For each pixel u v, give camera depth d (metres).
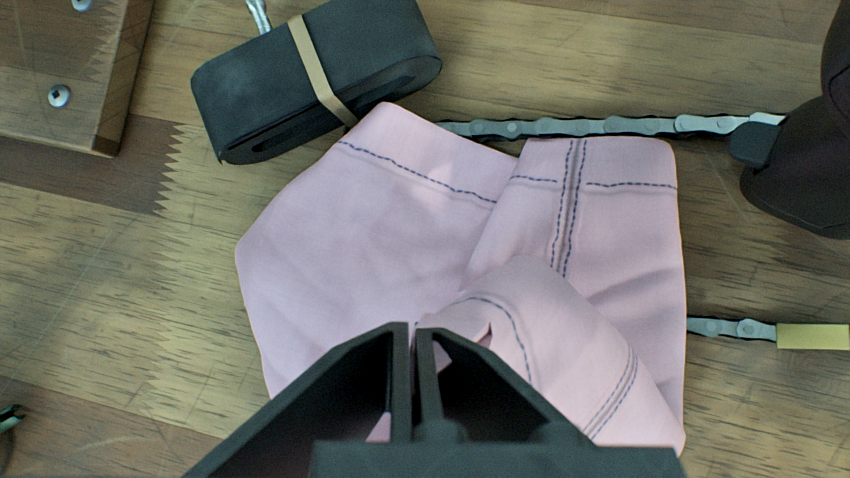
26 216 0.285
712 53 0.241
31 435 0.277
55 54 0.268
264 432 0.077
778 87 0.236
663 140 0.242
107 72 0.264
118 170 0.279
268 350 0.231
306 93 0.229
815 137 0.170
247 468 0.076
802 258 0.231
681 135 0.237
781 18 0.238
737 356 0.232
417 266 0.235
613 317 0.227
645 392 0.175
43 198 0.284
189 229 0.271
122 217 0.277
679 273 0.224
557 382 0.135
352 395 0.094
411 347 0.097
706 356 0.234
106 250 0.277
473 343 0.092
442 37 0.259
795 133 0.184
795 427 0.227
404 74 0.236
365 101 0.249
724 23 0.241
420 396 0.075
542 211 0.233
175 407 0.267
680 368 0.224
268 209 0.243
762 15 0.239
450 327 0.100
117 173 0.279
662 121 0.235
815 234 0.230
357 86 0.230
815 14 0.236
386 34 0.225
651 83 0.244
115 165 0.280
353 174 0.233
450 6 0.260
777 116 0.228
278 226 0.235
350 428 0.097
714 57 0.241
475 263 0.235
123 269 0.275
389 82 0.248
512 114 0.252
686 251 0.237
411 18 0.230
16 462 0.277
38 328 0.280
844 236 0.211
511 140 0.250
